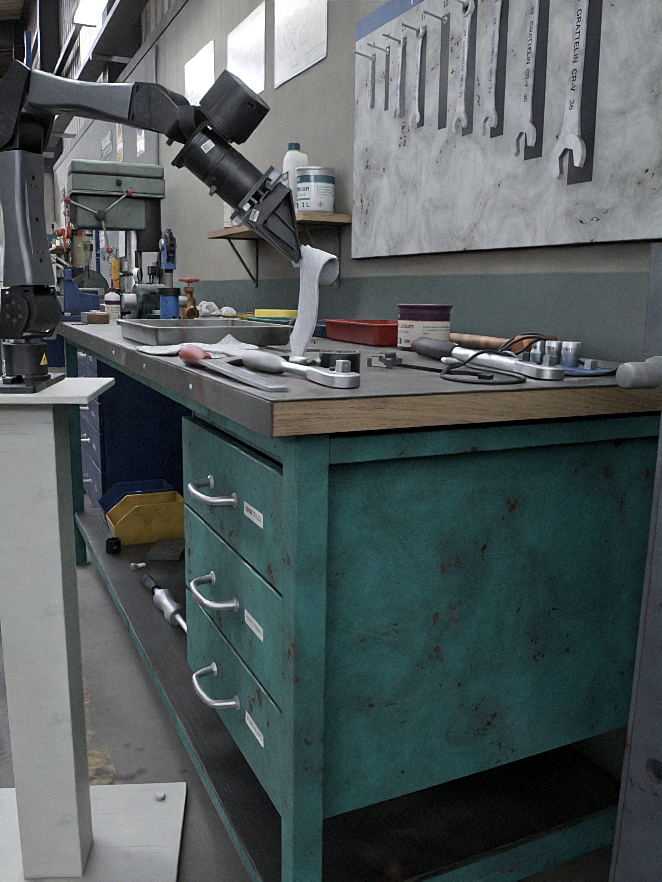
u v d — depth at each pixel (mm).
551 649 1097
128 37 5500
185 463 1268
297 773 893
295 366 950
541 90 1398
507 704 1079
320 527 847
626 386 670
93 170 3644
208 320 1779
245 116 969
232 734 1127
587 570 1099
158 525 2477
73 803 1266
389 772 1010
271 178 995
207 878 1319
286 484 848
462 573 1001
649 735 798
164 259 1973
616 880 852
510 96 1478
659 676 782
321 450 830
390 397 823
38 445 1148
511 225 1505
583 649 1126
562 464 1042
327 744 958
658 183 1178
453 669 1024
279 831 1150
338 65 2163
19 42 13832
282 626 890
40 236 1126
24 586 1187
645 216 1206
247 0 2783
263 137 2724
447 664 1018
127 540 2442
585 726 1159
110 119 1028
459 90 1593
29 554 1178
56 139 8262
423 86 1749
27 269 1105
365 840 1134
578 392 935
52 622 1203
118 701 1895
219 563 1126
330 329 1718
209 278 3426
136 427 3004
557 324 1433
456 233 1674
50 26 9636
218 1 3082
